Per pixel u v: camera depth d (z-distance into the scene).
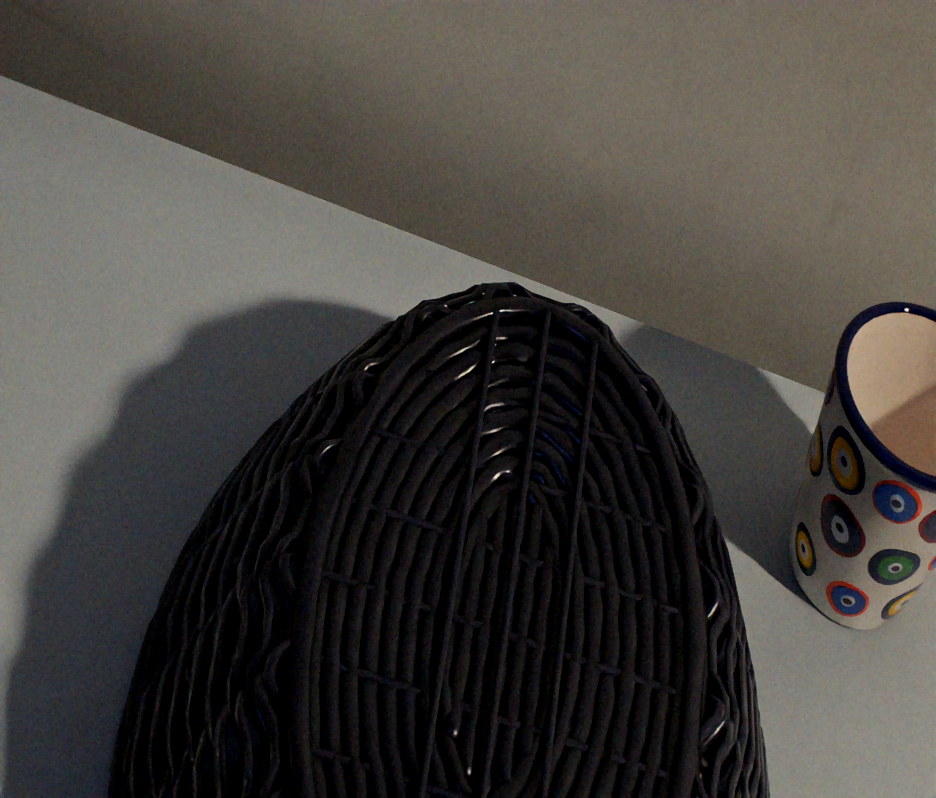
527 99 0.554
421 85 0.559
